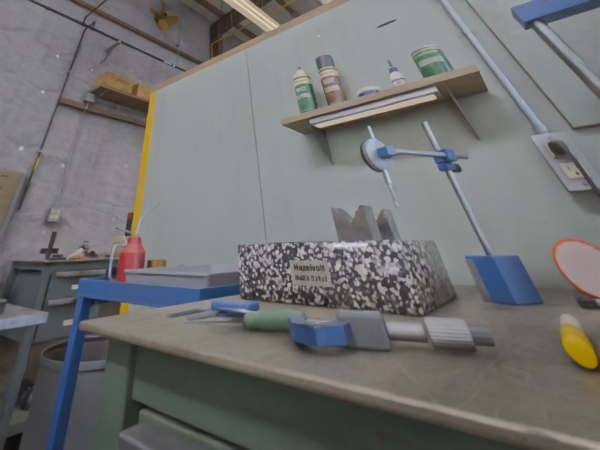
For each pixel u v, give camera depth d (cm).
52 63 341.4
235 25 594.7
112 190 324.5
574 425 14.3
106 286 72.6
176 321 36.3
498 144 69.8
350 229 48.1
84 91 353.5
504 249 61.6
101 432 31.4
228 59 150.9
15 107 292.0
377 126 89.2
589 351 20.5
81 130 329.6
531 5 59.4
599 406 15.9
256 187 106.2
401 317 36.1
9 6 334.5
